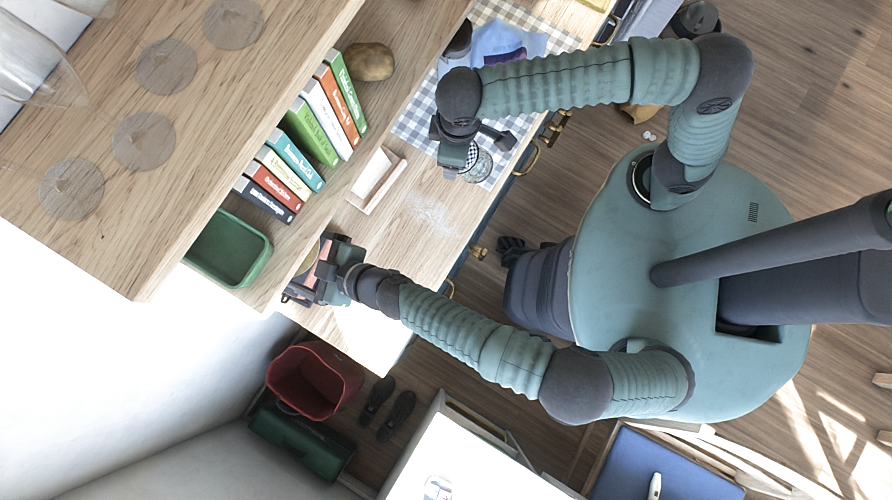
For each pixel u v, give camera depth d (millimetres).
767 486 1336
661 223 981
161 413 1193
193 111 496
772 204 990
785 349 942
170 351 1061
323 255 1138
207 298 1080
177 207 480
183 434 1403
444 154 754
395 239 1218
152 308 908
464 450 1232
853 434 1935
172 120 494
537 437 1928
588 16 1318
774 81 2173
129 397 1012
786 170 2107
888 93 2165
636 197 985
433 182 1242
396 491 1216
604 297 957
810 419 1943
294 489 1558
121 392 973
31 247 599
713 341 943
